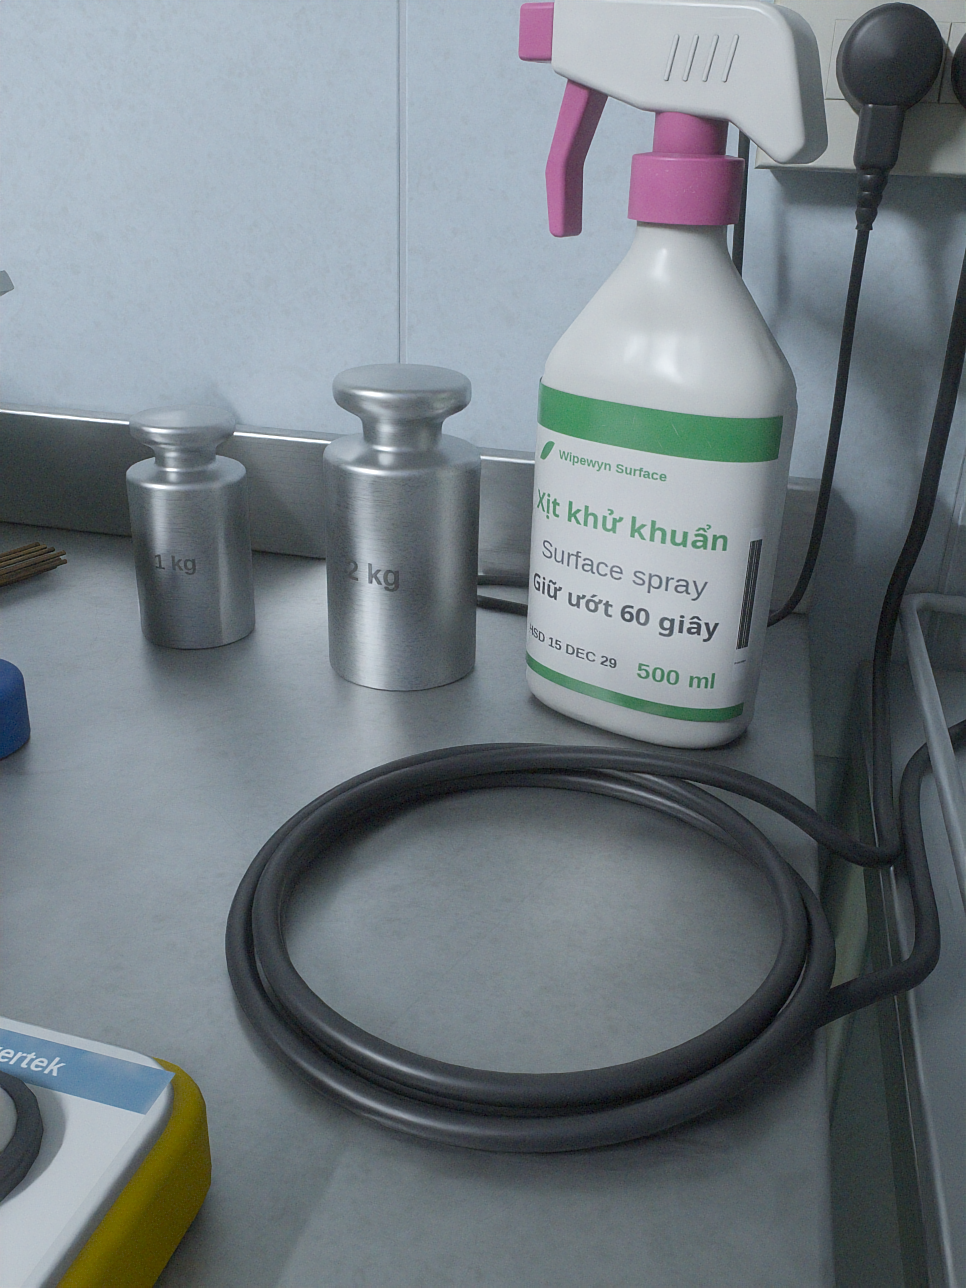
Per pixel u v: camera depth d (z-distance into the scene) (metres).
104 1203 0.193
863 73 0.396
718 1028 0.256
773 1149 0.245
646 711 0.394
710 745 0.396
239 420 0.555
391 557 0.410
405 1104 0.243
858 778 0.476
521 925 0.310
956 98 0.415
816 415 0.494
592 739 0.404
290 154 0.499
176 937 0.300
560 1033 0.273
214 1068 0.260
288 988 0.265
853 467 0.499
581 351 0.366
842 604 0.525
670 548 0.368
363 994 0.283
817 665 0.540
